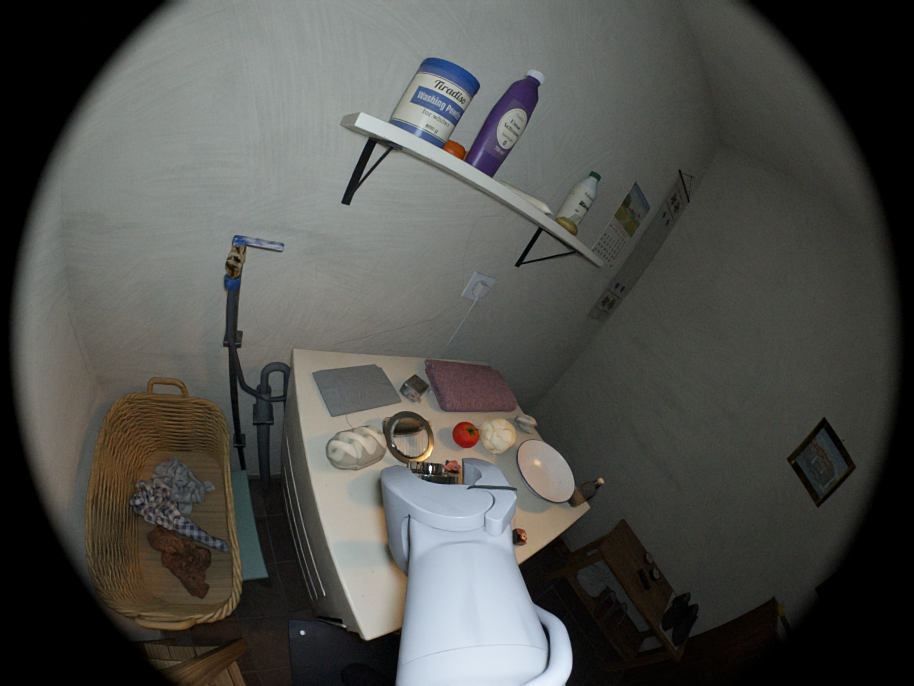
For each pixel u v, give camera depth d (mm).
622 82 496
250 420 727
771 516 574
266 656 390
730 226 883
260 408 640
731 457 820
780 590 356
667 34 378
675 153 769
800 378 606
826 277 496
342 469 387
